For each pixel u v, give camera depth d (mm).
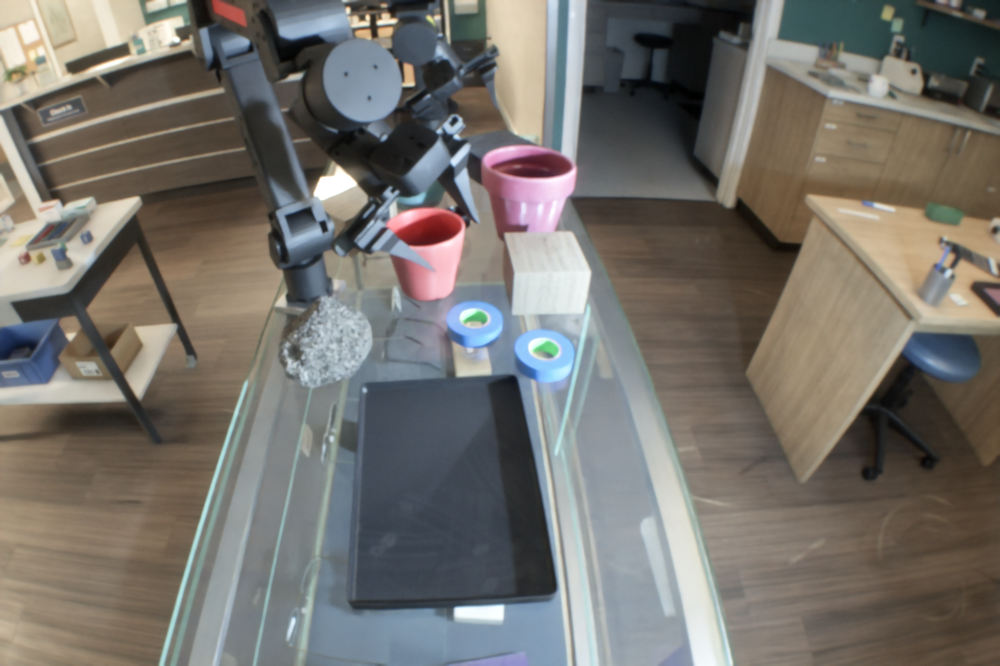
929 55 1605
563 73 2237
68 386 1867
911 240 1019
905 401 1454
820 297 1243
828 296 1203
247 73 545
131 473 1811
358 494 501
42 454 1942
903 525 1190
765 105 2051
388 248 450
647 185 2845
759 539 1296
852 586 1122
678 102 4032
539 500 465
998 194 1575
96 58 2929
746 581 1223
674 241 2390
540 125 2559
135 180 3405
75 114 3014
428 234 711
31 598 1489
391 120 3426
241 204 3271
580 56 2255
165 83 2870
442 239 706
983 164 1506
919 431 1396
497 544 446
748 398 1653
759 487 1409
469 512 472
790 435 1434
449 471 506
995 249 958
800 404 1377
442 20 3549
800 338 1363
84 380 1876
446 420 551
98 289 1520
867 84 1666
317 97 331
